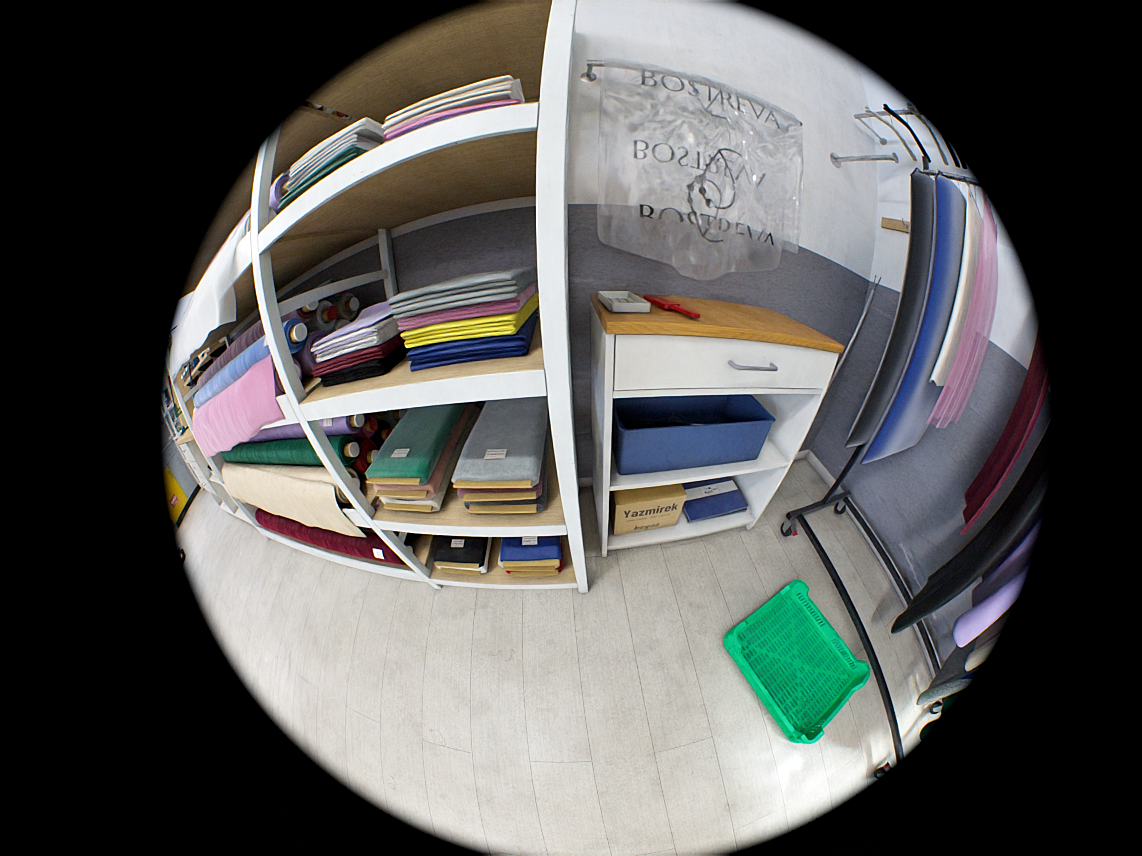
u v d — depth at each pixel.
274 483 0.430
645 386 0.574
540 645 0.696
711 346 0.534
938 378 0.327
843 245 0.696
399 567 0.753
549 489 0.676
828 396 1.203
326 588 0.624
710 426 0.713
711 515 1.034
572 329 0.868
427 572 0.750
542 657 0.660
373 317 0.396
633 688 0.578
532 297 0.517
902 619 0.327
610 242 0.709
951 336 0.255
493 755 0.322
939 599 0.214
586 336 0.889
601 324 0.554
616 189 0.603
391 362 0.396
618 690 0.573
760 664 0.580
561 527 0.593
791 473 1.376
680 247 0.734
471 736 0.364
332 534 0.672
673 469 0.802
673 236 0.710
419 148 0.148
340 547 0.667
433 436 0.604
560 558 0.777
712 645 0.684
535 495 0.564
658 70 0.265
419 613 0.704
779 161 0.507
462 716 0.420
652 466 0.781
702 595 0.854
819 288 0.829
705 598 0.843
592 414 1.006
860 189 0.498
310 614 0.478
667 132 0.477
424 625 0.670
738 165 0.542
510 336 0.387
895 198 0.395
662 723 0.464
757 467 0.813
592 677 0.612
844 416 1.144
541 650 0.681
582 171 0.556
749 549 1.003
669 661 0.653
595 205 0.631
